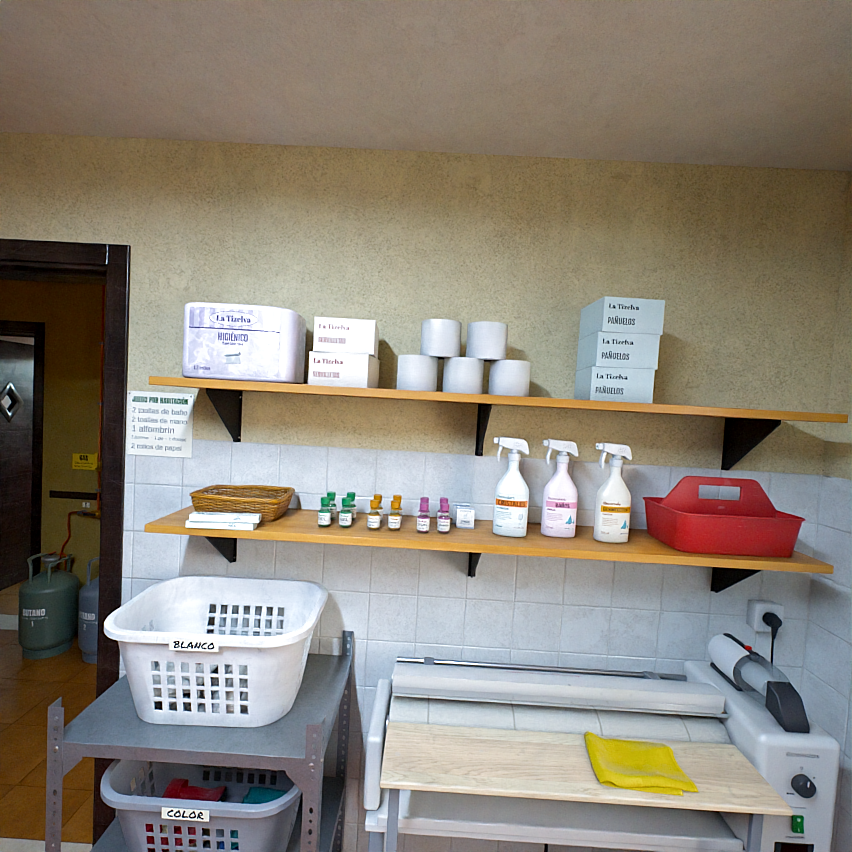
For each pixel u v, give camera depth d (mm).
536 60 980
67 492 3044
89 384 3019
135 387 1399
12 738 2151
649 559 1130
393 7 870
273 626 1343
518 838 1073
